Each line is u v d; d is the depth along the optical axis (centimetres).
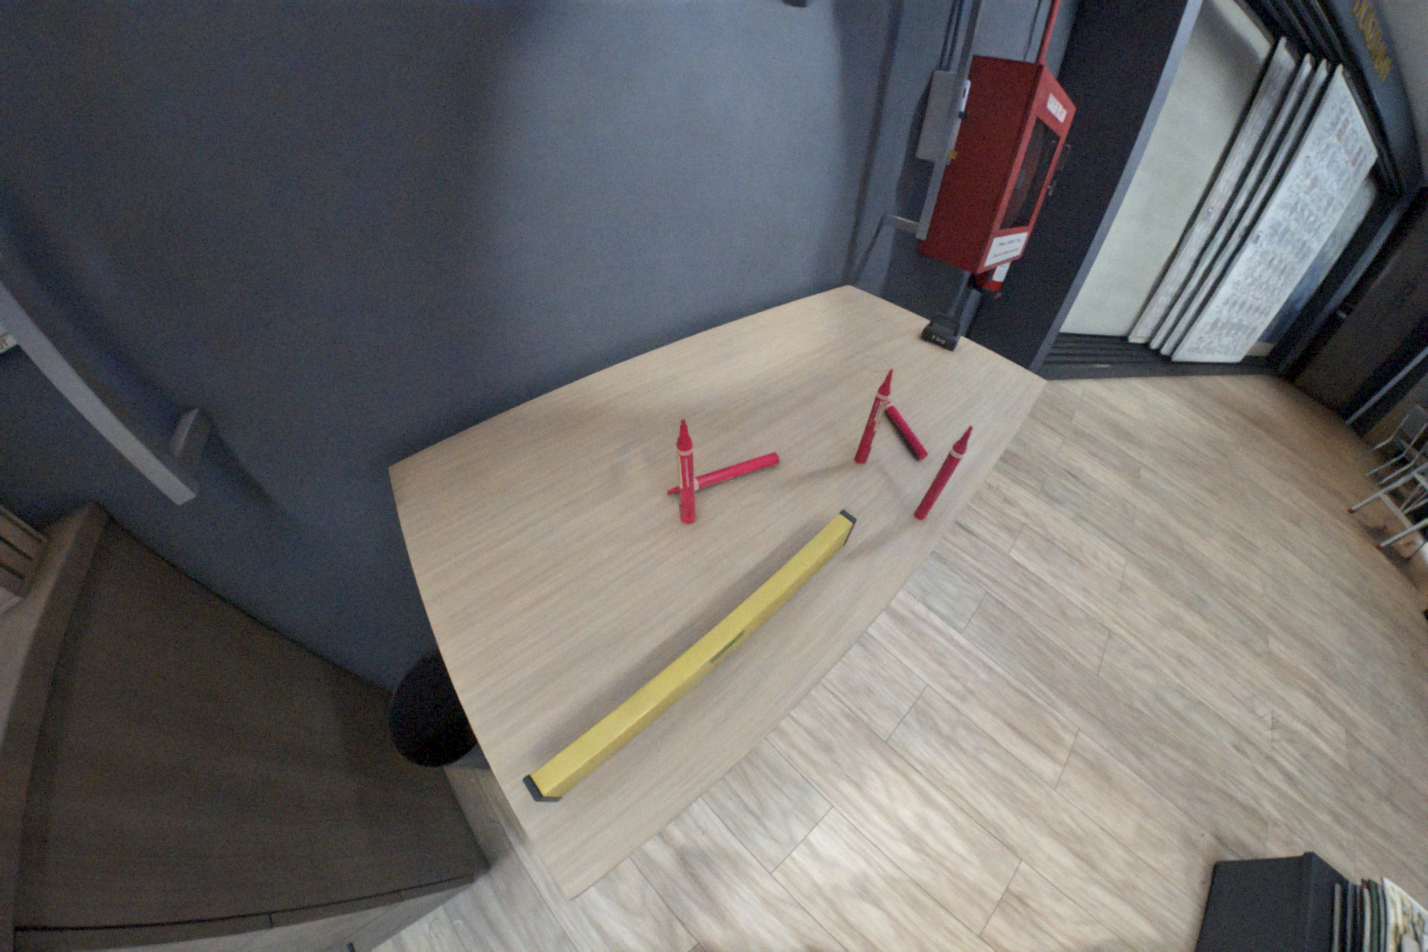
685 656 33.0
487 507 48.4
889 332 91.9
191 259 23.9
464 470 52.7
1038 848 68.2
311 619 54.1
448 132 36.8
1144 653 104.1
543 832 24.9
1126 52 105.7
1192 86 137.3
